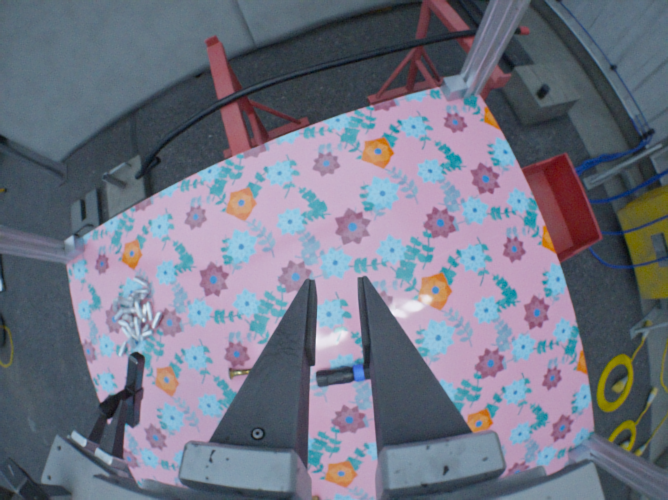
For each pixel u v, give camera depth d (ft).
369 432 1.577
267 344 0.296
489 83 2.371
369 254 1.710
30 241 1.422
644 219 3.069
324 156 1.802
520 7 0.982
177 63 4.088
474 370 1.584
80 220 4.508
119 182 4.196
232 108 2.394
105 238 1.844
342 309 1.680
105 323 1.762
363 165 1.779
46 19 1.914
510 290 1.628
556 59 4.458
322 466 1.562
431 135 1.779
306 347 0.304
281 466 0.181
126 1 2.517
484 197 1.709
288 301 1.704
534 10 4.668
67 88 3.214
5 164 5.207
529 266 1.637
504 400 1.543
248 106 3.518
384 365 0.267
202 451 0.187
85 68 3.121
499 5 1.052
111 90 3.853
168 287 1.762
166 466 1.603
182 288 1.755
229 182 1.822
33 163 3.912
